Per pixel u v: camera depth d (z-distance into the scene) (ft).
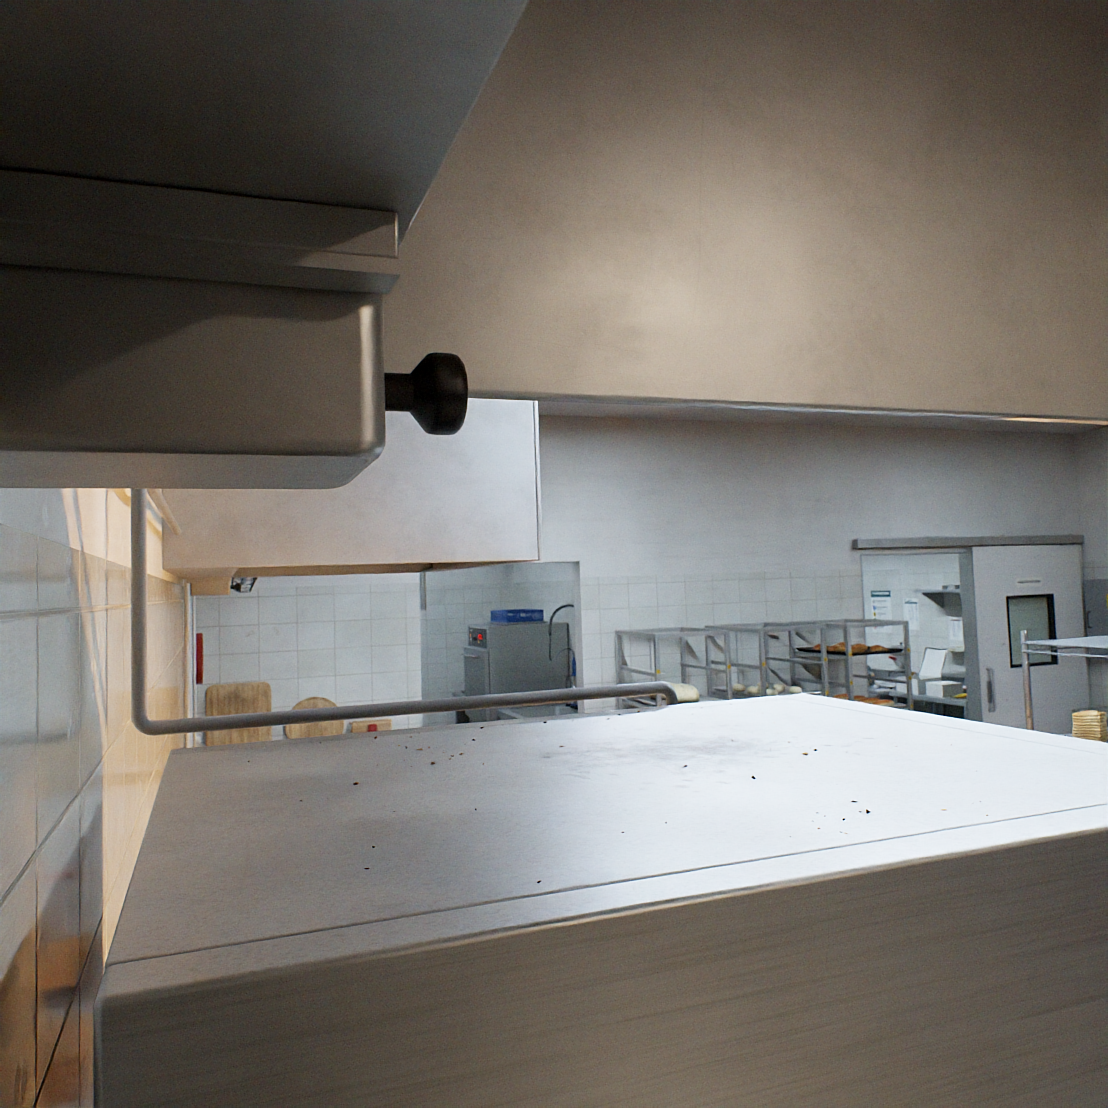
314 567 10.761
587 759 2.767
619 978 1.478
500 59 1.547
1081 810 1.992
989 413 1.875
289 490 6.909
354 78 0.561
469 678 28.347
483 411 7.492
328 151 0.653
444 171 1.498
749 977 1.560
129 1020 1.229
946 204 1.873
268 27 0.508
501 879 1.659
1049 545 23.314
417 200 0.740
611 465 19.363
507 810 2.170
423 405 0.939
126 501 3.970
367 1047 1.334
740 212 1.695
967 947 1.726
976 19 1.938
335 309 0.794
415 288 1.467
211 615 16.386
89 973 2.709
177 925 1.483
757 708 3.725
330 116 0.605
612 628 19.106
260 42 0.521
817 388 1.728
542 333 1.539
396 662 17.482
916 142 1.856
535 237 1.547
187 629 10.592
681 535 19.831
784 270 1.720
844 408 1.749
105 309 0.730
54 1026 2.129
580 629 18.943
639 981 1.489
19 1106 1.751
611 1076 1.461
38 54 0.525
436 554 7.270
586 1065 1.448
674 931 1.517
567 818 2.076
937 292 1.848
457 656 31.866
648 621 19.408
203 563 6.660
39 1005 1.954
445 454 7.354
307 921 1.480
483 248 1.512
